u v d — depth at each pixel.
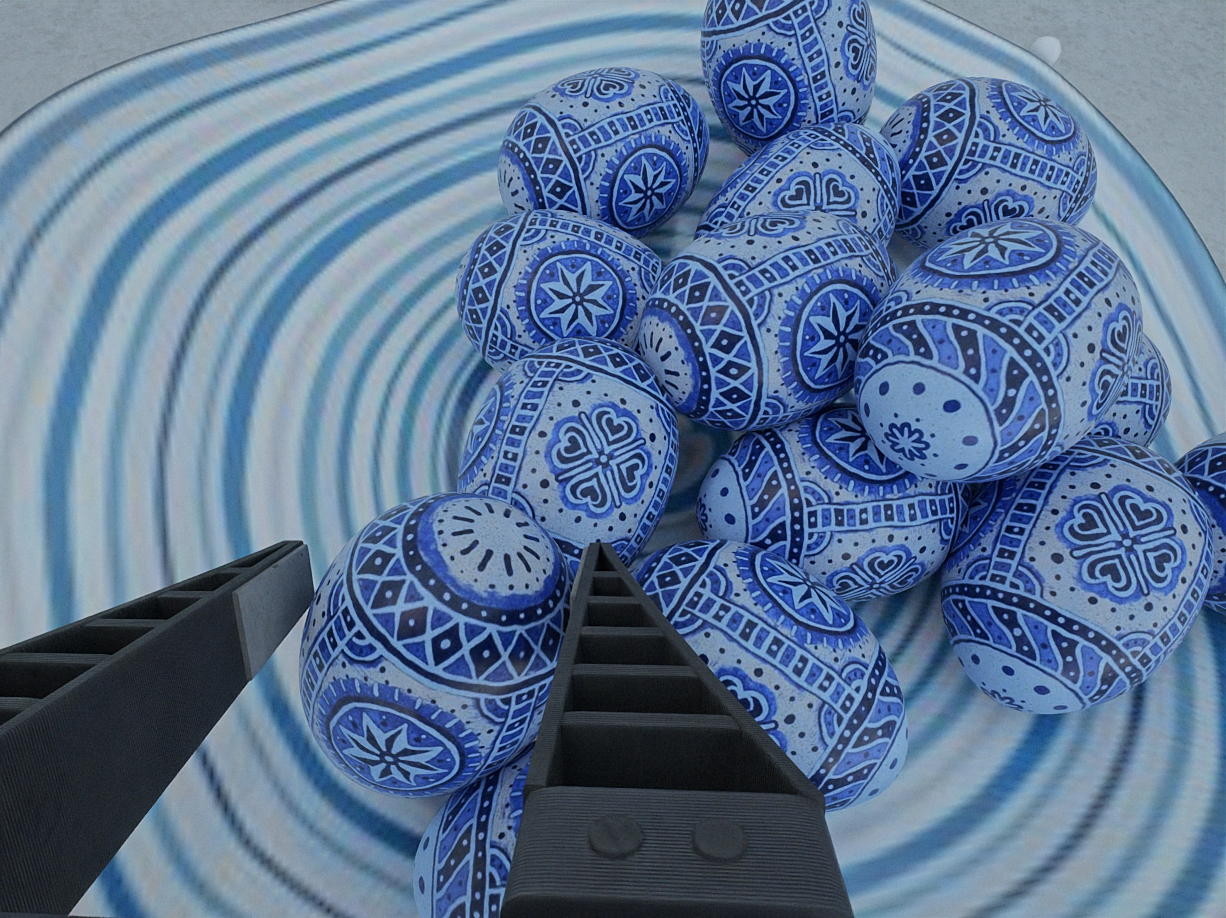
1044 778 0.173
